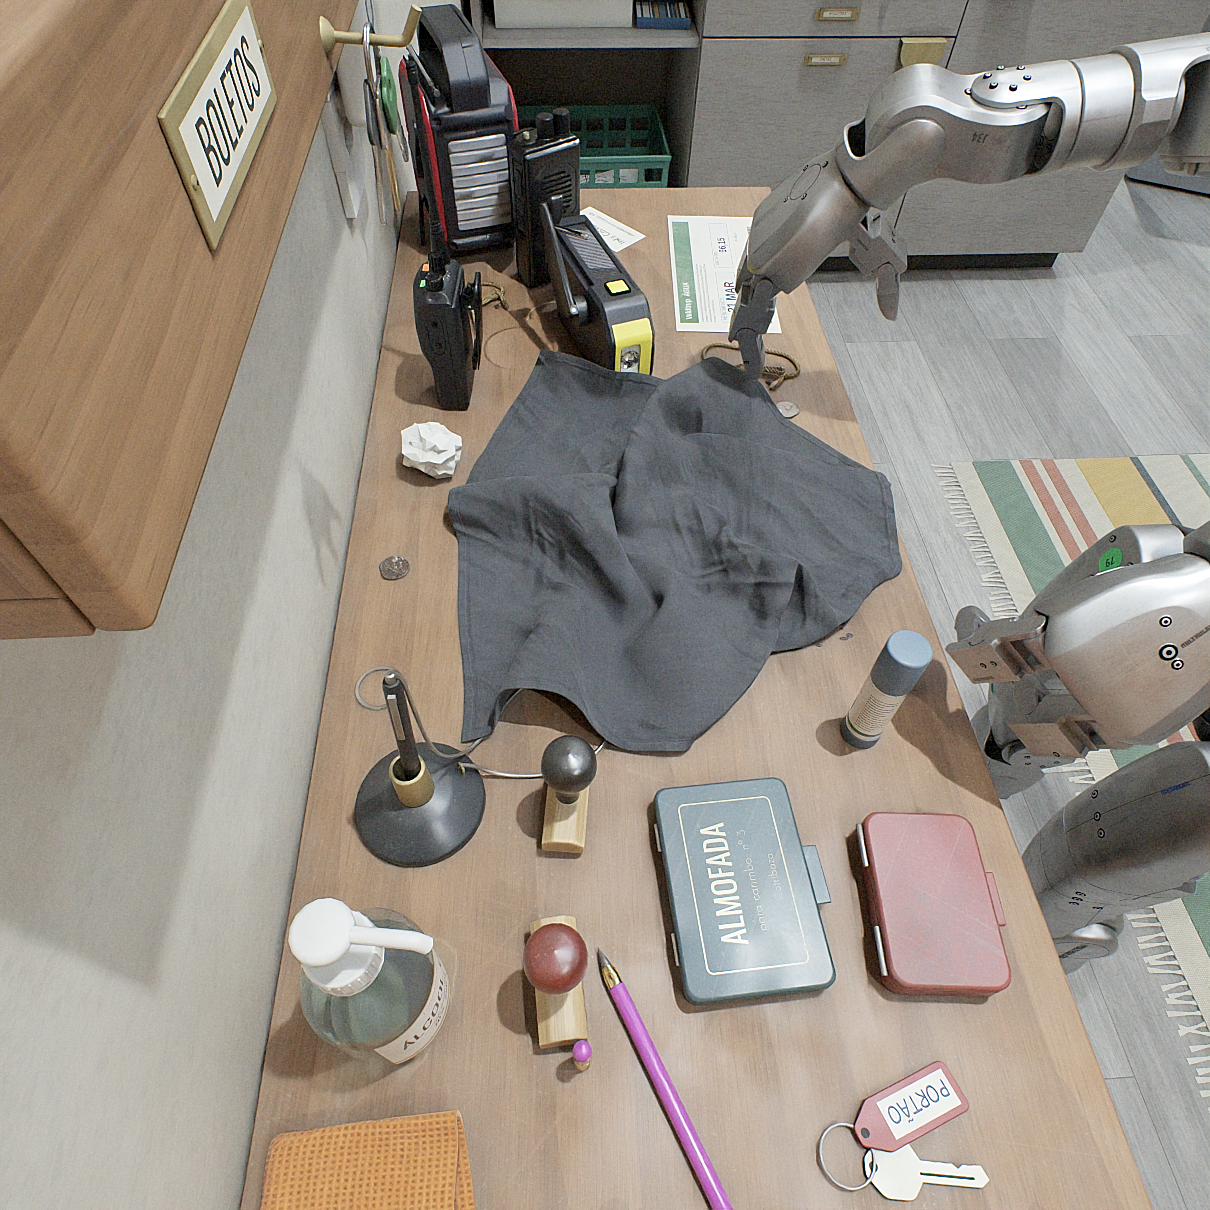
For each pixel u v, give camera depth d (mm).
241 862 385
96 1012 264
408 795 437
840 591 561
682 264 819
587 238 631
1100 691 393
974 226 2108
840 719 511
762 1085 391
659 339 745
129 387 152
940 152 482
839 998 414
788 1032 405
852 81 1808
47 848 242
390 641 540
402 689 364
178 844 324
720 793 461
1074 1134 381
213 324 192
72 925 253
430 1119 362
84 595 148
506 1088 388
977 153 478
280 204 243
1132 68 456
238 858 382
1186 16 1745
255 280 220
